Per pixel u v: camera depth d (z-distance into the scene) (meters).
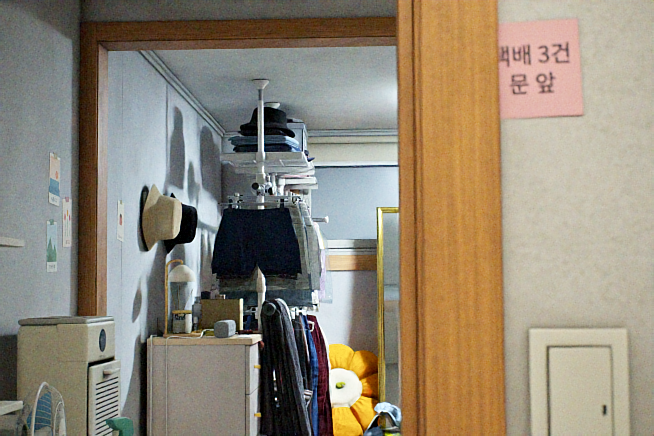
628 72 0.774
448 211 0.762
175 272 4.131
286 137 4.907
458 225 0.761
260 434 4.424
